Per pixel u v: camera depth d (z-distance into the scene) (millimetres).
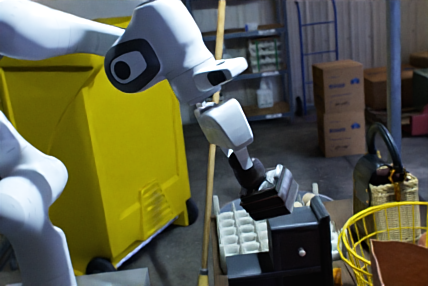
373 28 5353
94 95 2381
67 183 2525
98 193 2445
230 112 812
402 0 5294
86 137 2364
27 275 1141
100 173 2422
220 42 1732
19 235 1065
